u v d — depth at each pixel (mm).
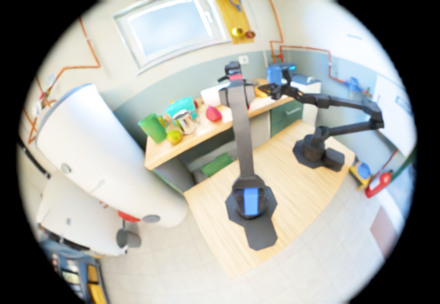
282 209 391
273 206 404
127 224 1286
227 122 602
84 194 842
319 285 297
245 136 293
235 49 792
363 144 626
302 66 900
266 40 769
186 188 1010
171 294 562
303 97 330
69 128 255
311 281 374
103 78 519
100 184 457
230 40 689
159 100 886
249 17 546
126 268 781
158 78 759
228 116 634
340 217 645
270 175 505
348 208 646
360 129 212
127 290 512
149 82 748
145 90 776
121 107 760
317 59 658
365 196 581
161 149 615
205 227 433
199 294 563
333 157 384
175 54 650
